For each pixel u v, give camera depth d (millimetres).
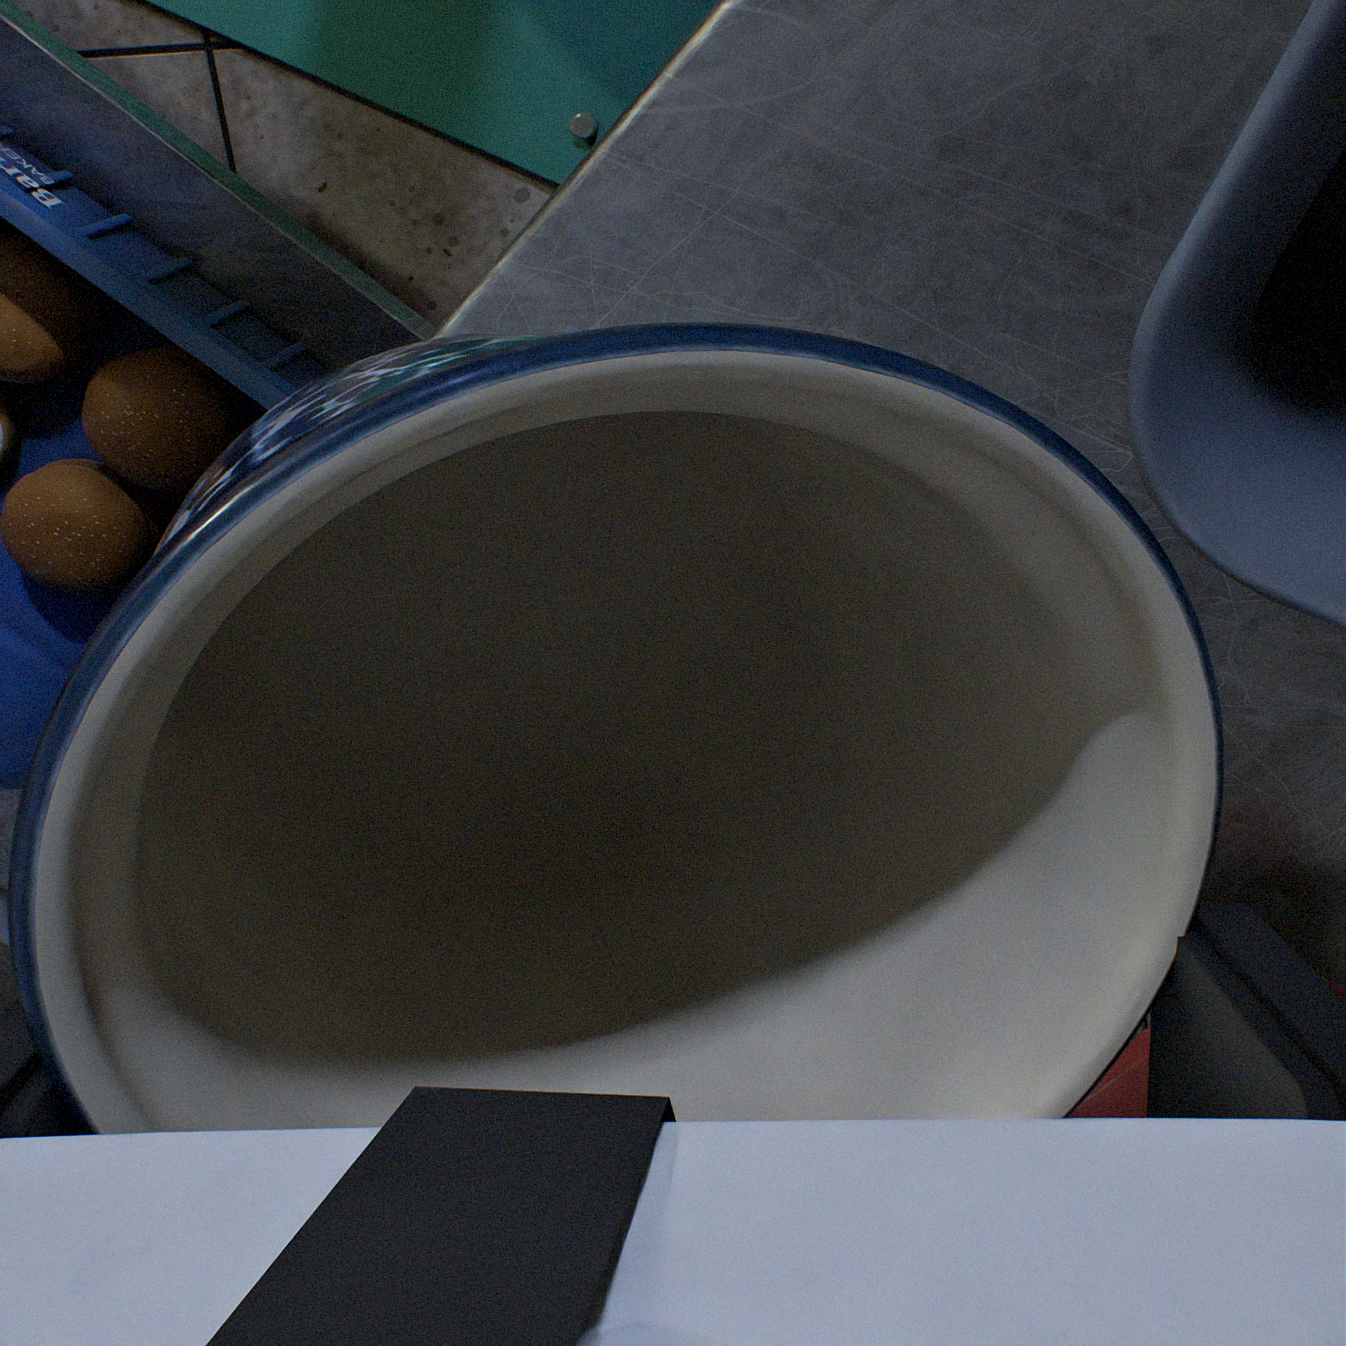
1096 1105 368
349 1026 157
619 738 203
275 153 1255
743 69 316
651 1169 76
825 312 334
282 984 154
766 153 322
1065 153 313
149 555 1171
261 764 185
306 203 1268
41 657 1253
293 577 188
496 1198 71
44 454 1175
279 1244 70
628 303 340
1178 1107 140
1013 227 320
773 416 121
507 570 195
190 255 1092
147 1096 122
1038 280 324
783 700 191
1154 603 127
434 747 200
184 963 136
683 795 196
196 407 1085
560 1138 77
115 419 1090
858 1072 153
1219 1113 129
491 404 107
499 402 107
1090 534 124
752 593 194
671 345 109
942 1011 152
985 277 326
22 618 1242
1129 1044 368
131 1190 75
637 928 182
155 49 1236
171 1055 125
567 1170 74
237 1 1196
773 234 329
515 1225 68
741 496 185
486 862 194
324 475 105
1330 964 382
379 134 1235
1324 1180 75
